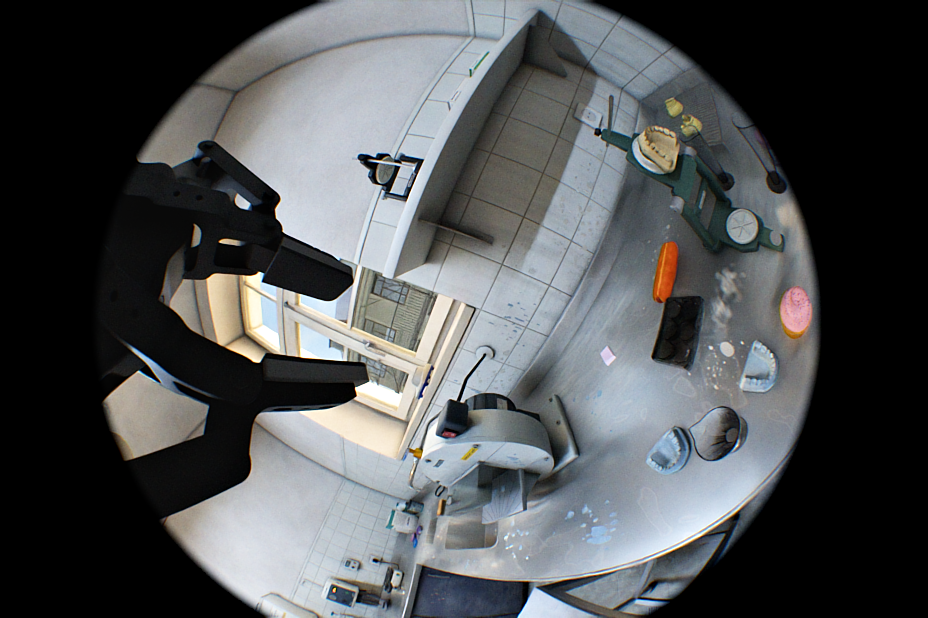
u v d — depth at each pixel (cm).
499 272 56.3
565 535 21.5
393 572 59.5
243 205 52.7
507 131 39.0
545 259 53.2
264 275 5.9
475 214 50.6
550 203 46.6
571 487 30.3
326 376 5.2
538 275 55.3
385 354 104.2
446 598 37.8
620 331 39.6
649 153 12.7
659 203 30.6
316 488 119.1
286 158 44.7
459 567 36.2
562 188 44.2
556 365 62.3
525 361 66.8
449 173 36.9
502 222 50.7
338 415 116.0
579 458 33.8
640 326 33.6
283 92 26.5
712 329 15.8
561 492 31.7
